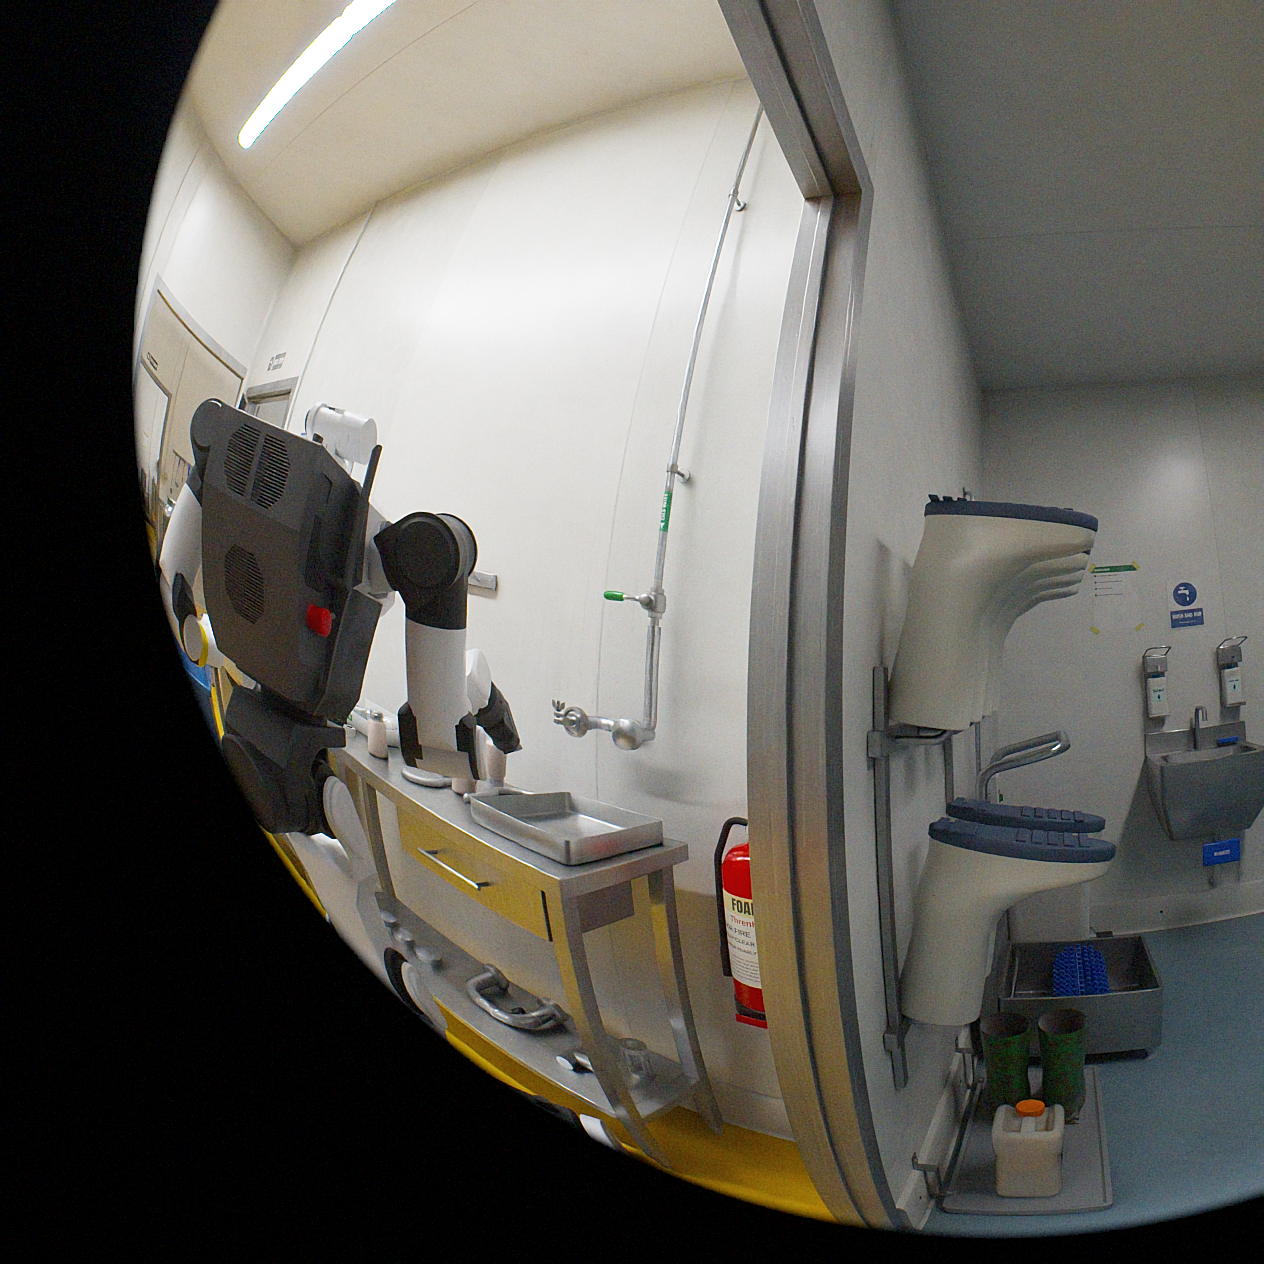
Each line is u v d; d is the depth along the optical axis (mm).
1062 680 2572
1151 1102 722
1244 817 1961
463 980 482
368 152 1854
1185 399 3134
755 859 572
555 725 1051
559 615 1175
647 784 997
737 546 1235
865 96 1063
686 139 1870
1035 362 2997
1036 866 732
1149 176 1910
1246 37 1419
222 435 274
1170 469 2975
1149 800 2280
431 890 762
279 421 1990
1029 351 2901
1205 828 1976
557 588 1205
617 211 1749
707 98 1970
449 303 1683
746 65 771
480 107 1869
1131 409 3135
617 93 1986
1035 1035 1029
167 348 1867
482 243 1798
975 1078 888
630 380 1448
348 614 401
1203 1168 361
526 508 1305
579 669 1115
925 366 1580
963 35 1440
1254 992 1231
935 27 1414
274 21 922
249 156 1438
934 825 790
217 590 215
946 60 1509
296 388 1615
